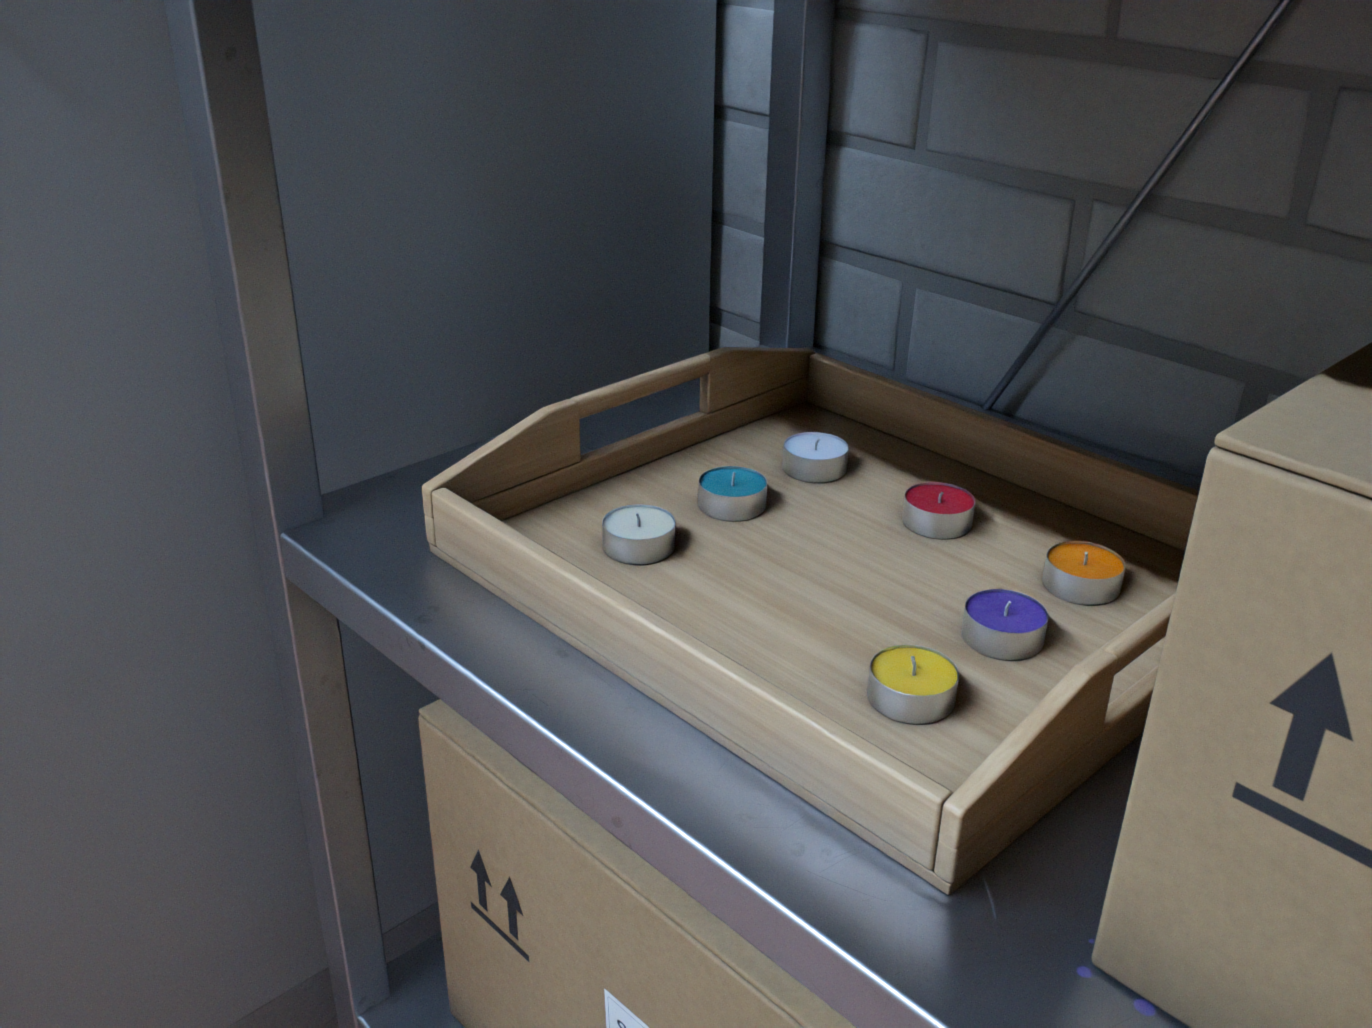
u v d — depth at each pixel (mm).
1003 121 786
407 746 953
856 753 469
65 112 634
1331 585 326
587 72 849
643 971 644
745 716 511
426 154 785
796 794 505
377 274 791
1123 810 501
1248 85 674
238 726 839
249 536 794
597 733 538
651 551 648
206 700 814
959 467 759
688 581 637
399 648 619
